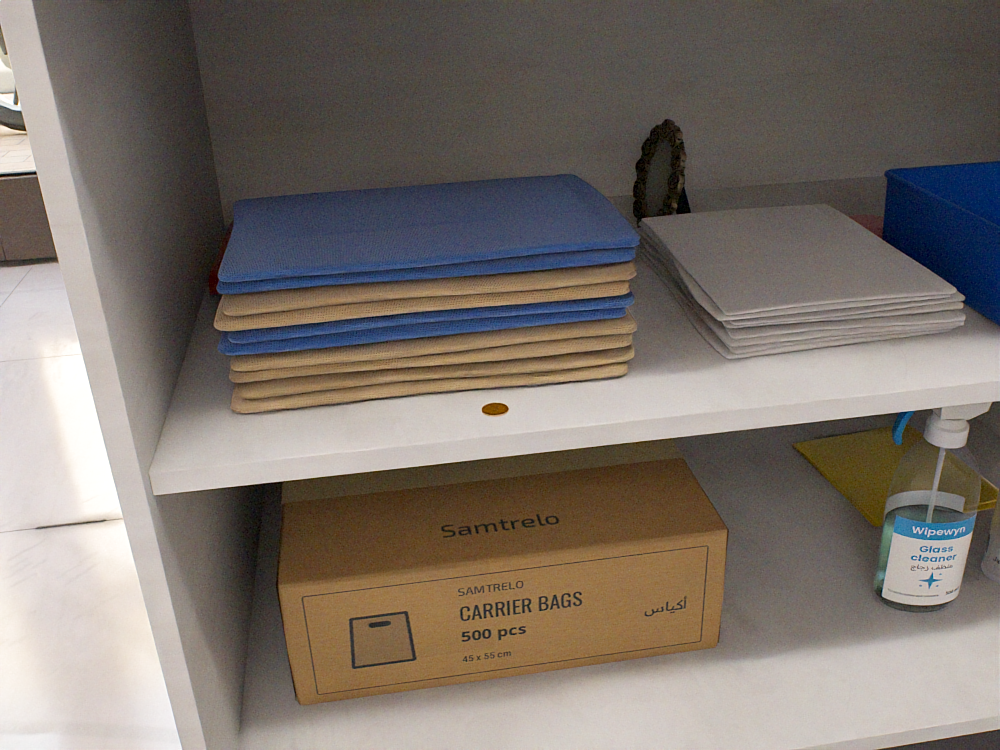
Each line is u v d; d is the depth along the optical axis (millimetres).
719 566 890
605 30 1075
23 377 1784
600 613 892
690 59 1104
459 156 1111
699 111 1132
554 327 717
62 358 1854
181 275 814
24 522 1360
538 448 669
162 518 658
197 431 678
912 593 955
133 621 1165
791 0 1092
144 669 1090
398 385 712
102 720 1024
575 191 803
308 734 858
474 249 680
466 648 885
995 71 1168
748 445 1274
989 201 957
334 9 1021
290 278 669
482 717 869
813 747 828
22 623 1167
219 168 1074
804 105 1149
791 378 720
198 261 904
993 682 884
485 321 700
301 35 1027
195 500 777
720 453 1258
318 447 653
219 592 840
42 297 2149
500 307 697
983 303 801
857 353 754
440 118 1089
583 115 1113
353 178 1103
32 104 509
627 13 1070
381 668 880
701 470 1223
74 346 1902
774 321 750
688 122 1136
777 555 1064
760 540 1089
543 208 760
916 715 853
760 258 839
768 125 1153
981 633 942
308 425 680
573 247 686
